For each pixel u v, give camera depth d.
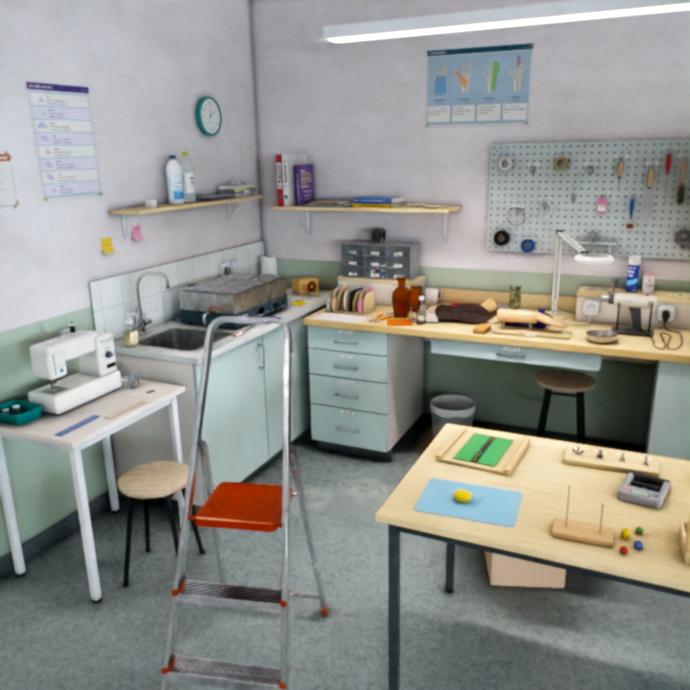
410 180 4.089
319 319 3.835
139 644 2.539
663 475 2.202
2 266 2.810
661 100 3.418
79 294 3.205
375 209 3.918
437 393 4.398
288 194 4.152
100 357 2.976
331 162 4.276
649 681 2.314
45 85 2.909
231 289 3.607
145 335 3.497
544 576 2.803
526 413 4.175
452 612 2.678
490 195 3.888
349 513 3.423
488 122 3.803
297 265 4.586
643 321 3.534
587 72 3.526
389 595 2.103
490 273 4.033
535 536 1.873
